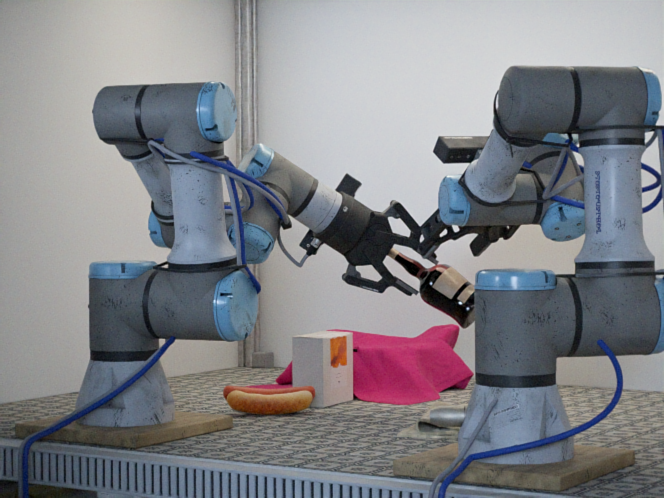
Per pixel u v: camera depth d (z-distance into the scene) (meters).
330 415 2.262
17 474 2.025
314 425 2.166
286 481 1.803
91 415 2.058
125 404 2.049
